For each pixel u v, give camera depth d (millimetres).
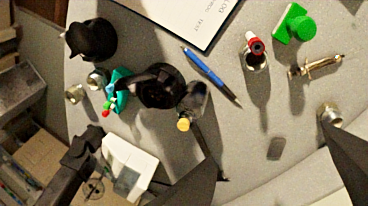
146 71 254
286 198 286
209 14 205
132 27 250
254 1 185
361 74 179
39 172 1935
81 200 1997
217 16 204
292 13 163
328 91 215
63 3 1159
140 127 378
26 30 1440
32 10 1268
